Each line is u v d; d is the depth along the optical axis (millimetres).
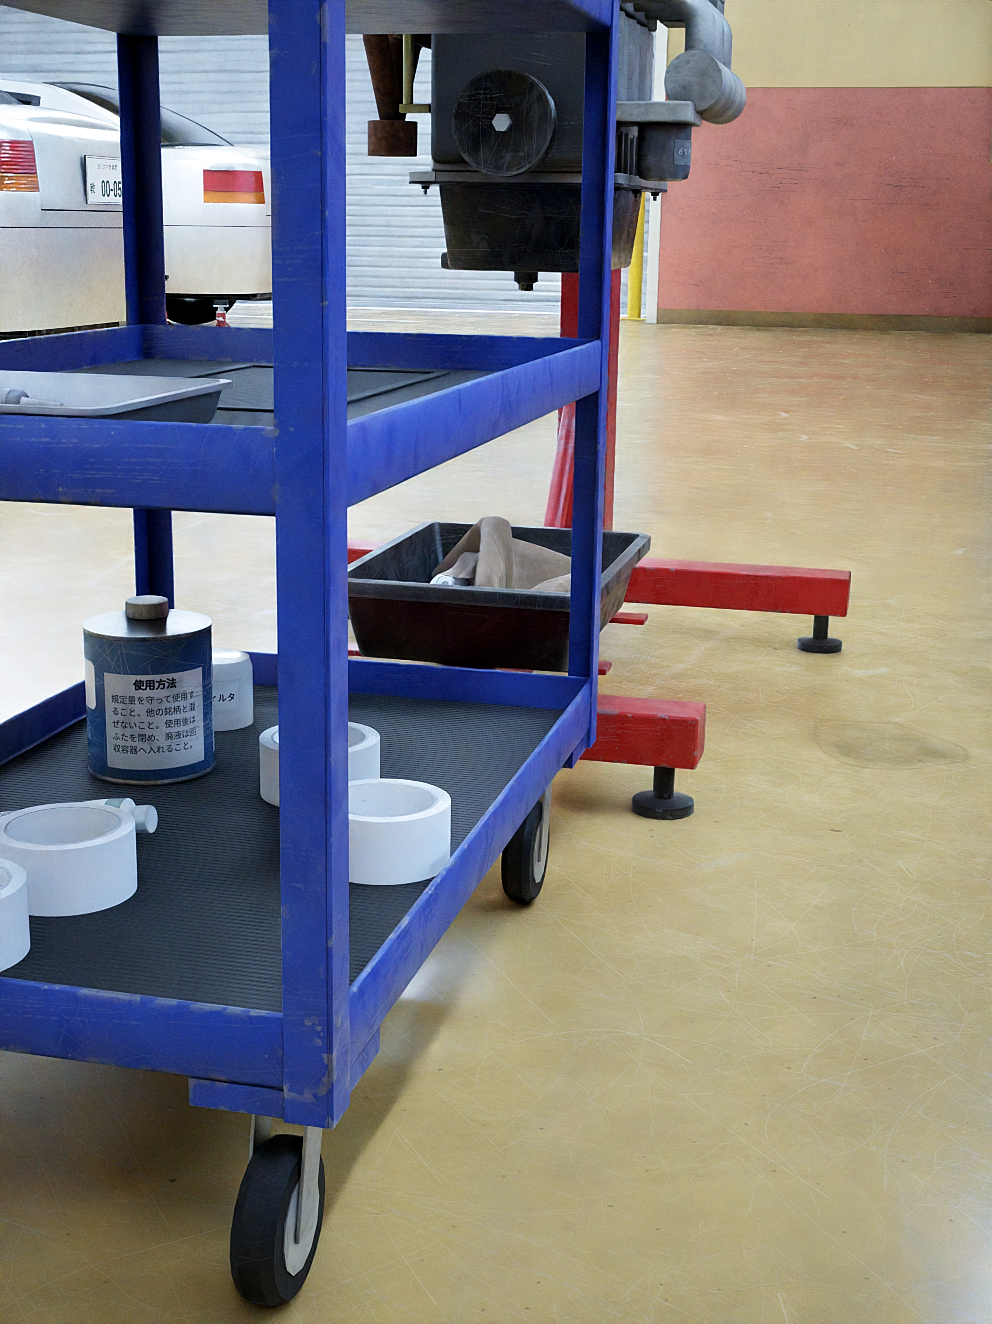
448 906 1213
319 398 886
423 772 1524
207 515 3866
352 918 1203
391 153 2337
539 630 2030
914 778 2095
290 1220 1034
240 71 13034
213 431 907
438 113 2118
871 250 11226
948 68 10864
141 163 1711
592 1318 1051
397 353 1688
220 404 1325
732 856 1826
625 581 2348
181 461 915
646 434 5491
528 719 1692
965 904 1706
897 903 1706
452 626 2056
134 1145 1239
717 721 2323
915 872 1789
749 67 11149
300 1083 984
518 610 2026
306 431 892
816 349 9447
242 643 2707
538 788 1487
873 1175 1215
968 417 6142
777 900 1709
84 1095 1308
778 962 1565
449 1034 1416
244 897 1237
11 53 13450
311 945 961
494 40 2082
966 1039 1422
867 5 10893
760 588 2694
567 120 2083
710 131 11297
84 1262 1099
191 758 1489
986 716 2367
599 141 1599
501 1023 1437
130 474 924
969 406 6526
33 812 1259
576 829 1900
